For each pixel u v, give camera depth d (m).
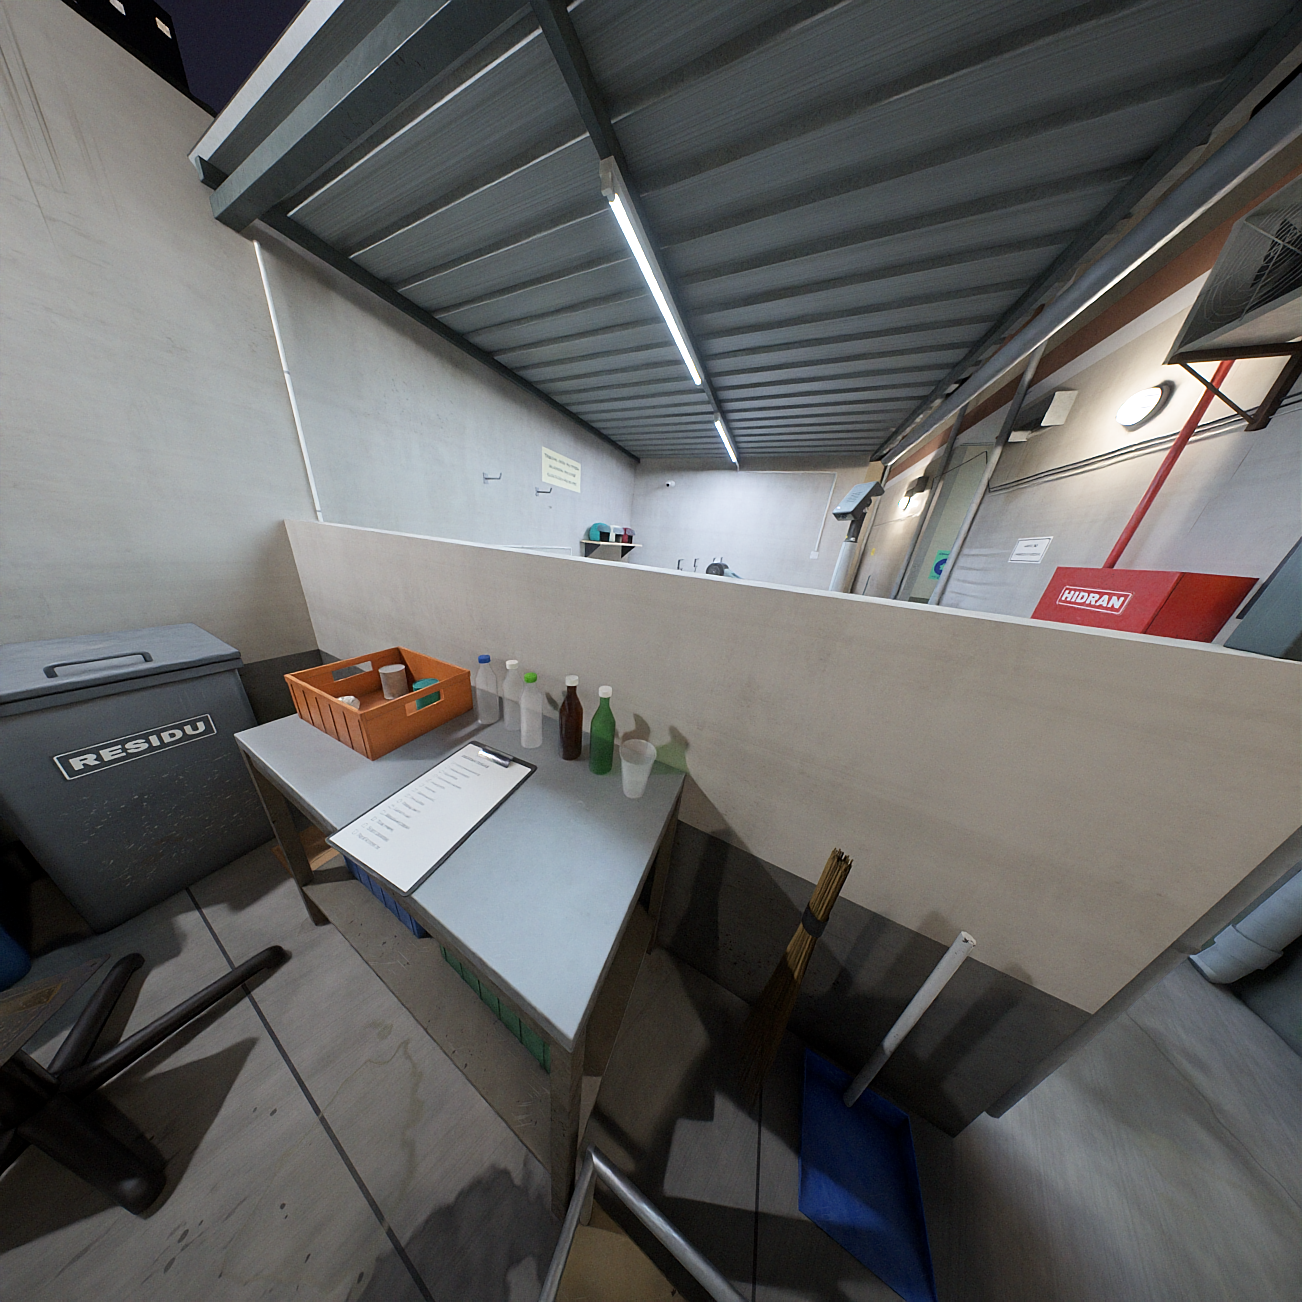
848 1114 0.744
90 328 0.971
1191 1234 0.639
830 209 0.997
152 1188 0.572
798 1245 0.596
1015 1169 0.694
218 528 1.276
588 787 0.708
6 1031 0.554
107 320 0.992
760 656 0.634
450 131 0.896
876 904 0.662
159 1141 0.633
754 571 4.086
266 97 0.860
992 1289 0.573
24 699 0.742
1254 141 0.692
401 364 1.714
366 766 0.703
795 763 0.660
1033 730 0.478
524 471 2.646
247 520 1.341
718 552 4.226
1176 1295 0.581
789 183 0.938
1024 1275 0.587
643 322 1.625
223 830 1.098
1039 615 1.905
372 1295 0.525
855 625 0.547
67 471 0.986
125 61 0.933
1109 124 0.747
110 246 0.972
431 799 0.632
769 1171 0.667
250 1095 0.694
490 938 0.431
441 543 0.985
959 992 0.632
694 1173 0.657
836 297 1.330
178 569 1.211
